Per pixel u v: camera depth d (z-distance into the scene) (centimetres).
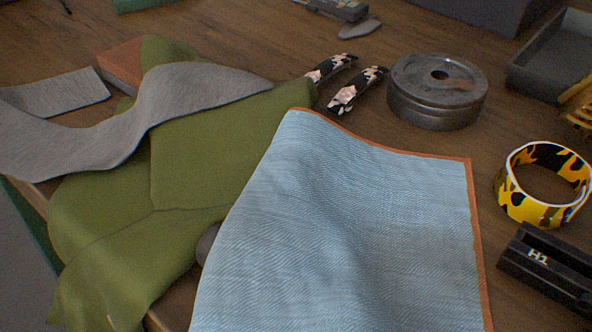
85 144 34.4
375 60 44.8
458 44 47.5
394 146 35.6
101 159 31.9
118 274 26.2
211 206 28.4
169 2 52.8
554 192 32.4
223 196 29.0
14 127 35.6
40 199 31.4
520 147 32.5
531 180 33.3
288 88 36.1
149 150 32.8
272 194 26.5
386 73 43.2
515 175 33.6
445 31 49.5
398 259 27.7
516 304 26.0
